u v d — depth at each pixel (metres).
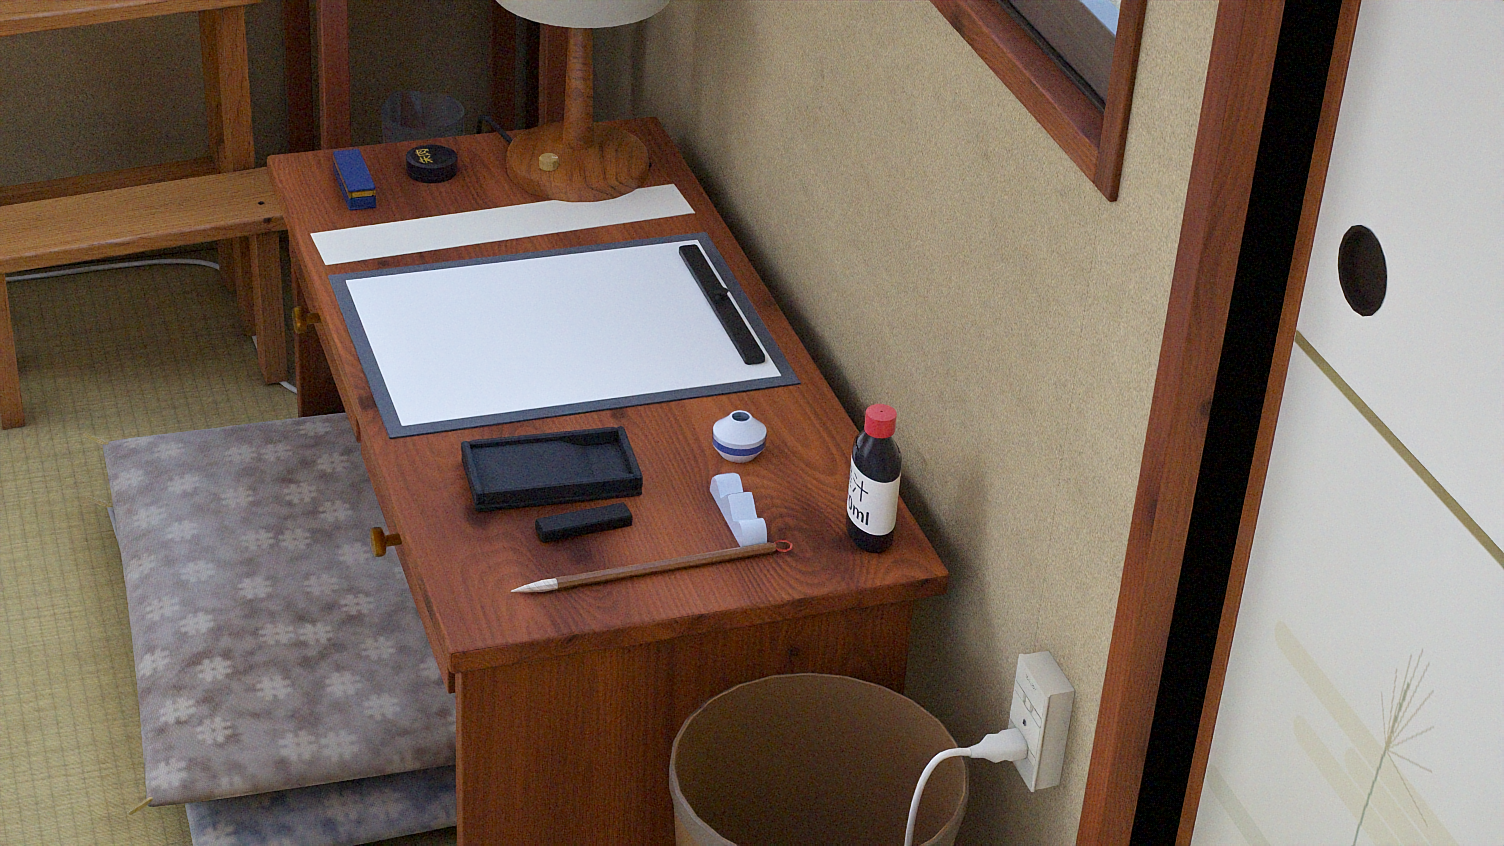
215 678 2.231
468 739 2.008
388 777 2.219
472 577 1.995
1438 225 1.472
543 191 2.495
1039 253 1.857
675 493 2.103
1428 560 1.528
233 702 2.207
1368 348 1.562
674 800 1.905
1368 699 1.616
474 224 2.447
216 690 2.219
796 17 2.287
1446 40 1.439
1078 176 1.777
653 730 2.065
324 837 2.171
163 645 2.271
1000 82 1.882
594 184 2.488
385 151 2.559
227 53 2.675
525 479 2.082
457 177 2.523
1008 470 1.964
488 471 2.089
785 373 2.259
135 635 2.300
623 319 2.317
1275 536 1.704
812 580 2.017
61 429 2.707
